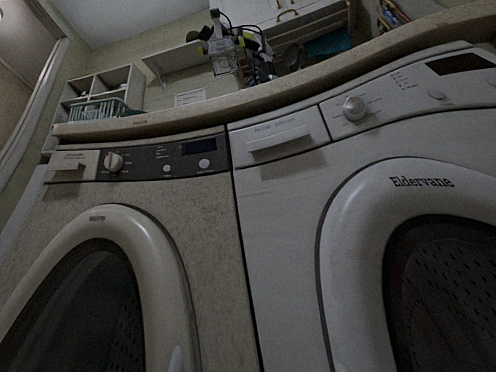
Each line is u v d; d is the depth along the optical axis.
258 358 0.261
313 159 0.377
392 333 0.226
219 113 0.558
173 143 0.530
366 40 1.140
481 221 0.249
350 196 0.286
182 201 0.403
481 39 0.470
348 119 0.403
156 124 0.574
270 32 1.215
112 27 2.077
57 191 0.509
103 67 1.935
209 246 0.329
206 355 0.272
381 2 0.822
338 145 0.376
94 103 0.754
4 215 0.958
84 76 1.636
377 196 0.274
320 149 0.387
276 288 0.279
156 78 1.606
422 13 0.619
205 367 0.268
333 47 1.066
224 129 0.520
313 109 0.460
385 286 0.239
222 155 0.461
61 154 0.601
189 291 0.309
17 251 0.446
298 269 0.282
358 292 0.236
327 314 0.244
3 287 0.415
